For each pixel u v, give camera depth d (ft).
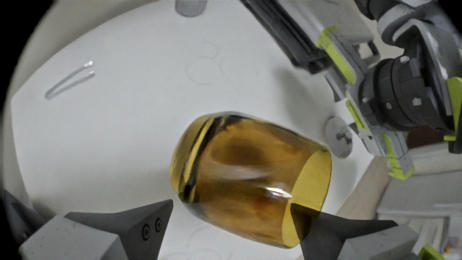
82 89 0.617
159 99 0.771
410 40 0.197
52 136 0.528
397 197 4.415
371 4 0.226
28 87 0.431
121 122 0.692
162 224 0.283
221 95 0.885
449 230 2.047
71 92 0.588
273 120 0.972
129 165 0.686
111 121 0.673
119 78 0.702
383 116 0.355
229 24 0.974
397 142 0.461
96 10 0.577
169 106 0.785
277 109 0.993
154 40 0.787
